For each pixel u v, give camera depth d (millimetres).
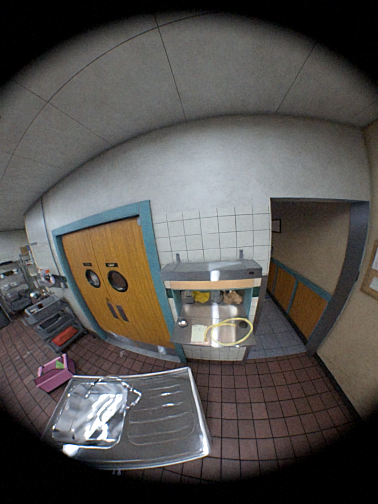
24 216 1152
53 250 1081
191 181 622
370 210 399
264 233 620
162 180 648
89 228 911
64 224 914
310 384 514
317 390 434
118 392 401
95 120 364
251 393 633
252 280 705
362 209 449
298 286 1321
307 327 1007
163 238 740
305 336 998
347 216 600
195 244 712
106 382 394
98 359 1037
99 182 725
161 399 344
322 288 901
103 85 202
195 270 582
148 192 682
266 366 875
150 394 366
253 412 458
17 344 788
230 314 848
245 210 610
